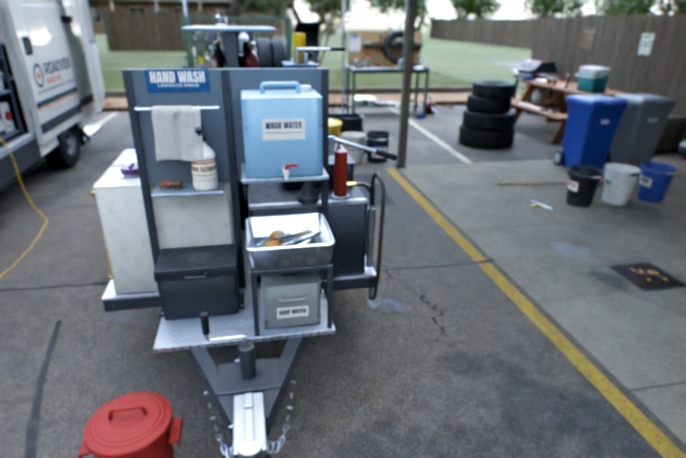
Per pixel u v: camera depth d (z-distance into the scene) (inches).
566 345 106.15
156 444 63.86
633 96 223.53
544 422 85.65
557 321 114.68
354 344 105.43
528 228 165.95
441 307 119.50
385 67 343.29
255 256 69.74
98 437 62.13
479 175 222.13
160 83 72.82
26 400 88.79
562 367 99.36
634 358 102.35
